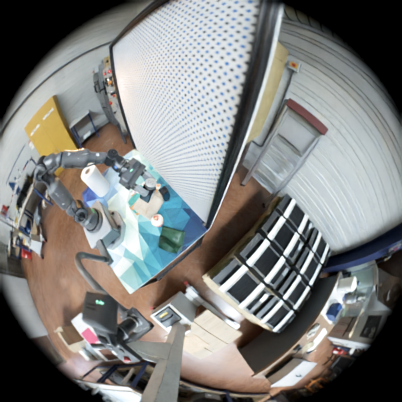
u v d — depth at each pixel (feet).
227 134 0.791
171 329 2.018
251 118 0.564
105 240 1.832
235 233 5.028
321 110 1.781
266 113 3.115
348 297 1.362
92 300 0.363
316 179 3.516
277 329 2.166
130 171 1.336
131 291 1.885
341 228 3.196
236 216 5.297
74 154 0.800
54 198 0.792
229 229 5.078
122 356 0.423
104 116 7.205
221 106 0.650
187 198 2.377
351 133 1.258
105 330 0.262
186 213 2.552
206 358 2.674
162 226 2.426
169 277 4.259
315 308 2.005
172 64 0.539
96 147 6.669
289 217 3.670
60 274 3.228
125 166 1.252
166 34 0.227
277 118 3.340
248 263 3.080
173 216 2.514
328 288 2.170
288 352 1.106
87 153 0.934
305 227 3.564
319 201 3.842
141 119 1.647
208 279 3.336
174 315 2.355
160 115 1.203
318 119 2.008
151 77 0.778
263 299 2.690
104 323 0.281
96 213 1.693
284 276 3.135
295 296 2.680
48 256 3.340
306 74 1.169
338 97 0.864
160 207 2.567
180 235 2.314
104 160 1.178
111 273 4.028
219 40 0.226
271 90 2.189
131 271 2.045
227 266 3.055
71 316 2.165
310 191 4.032
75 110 4.205
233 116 0.650
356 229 2.345
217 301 3.988
